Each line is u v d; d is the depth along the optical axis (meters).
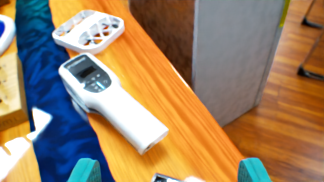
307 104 1.340
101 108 0.362
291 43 1.700
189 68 0.880
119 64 0.498
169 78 0.465
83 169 0.127
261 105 1.359
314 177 1.058
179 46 0.874
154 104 0.427
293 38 1.737
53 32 0.591
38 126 0.409
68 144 0.383
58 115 0.422
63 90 0.460
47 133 0.399
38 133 0.399
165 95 0.439
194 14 0.710
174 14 0.807
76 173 0.123
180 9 0.762
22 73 0.495
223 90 1.034
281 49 1.661
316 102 1.344
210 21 0.735
